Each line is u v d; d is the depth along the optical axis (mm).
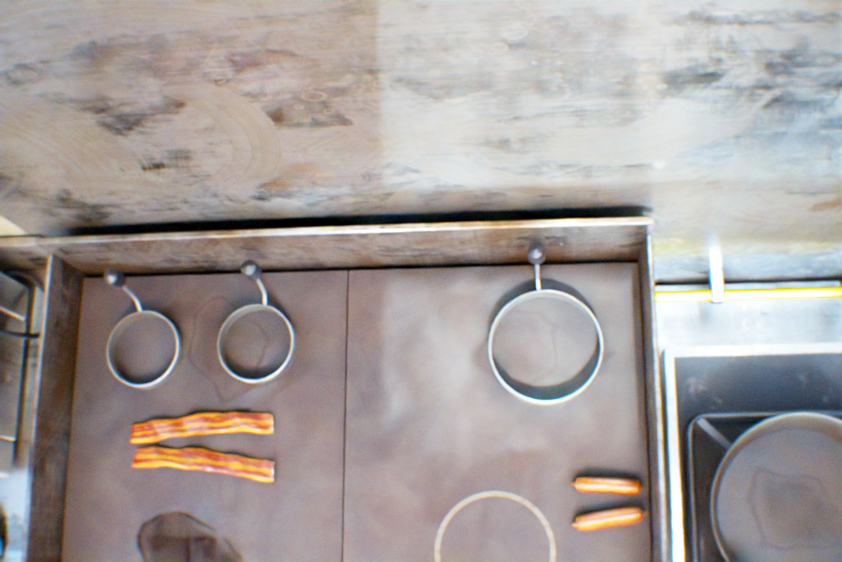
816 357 1160
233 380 1155
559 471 1084
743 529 1067
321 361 1149
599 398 1101
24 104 807
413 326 1148
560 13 673
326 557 1087
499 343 1131
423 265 1179
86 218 1094
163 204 1050
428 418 1117
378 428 1120
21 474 1174
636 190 1005
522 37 706
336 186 1000
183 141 888
